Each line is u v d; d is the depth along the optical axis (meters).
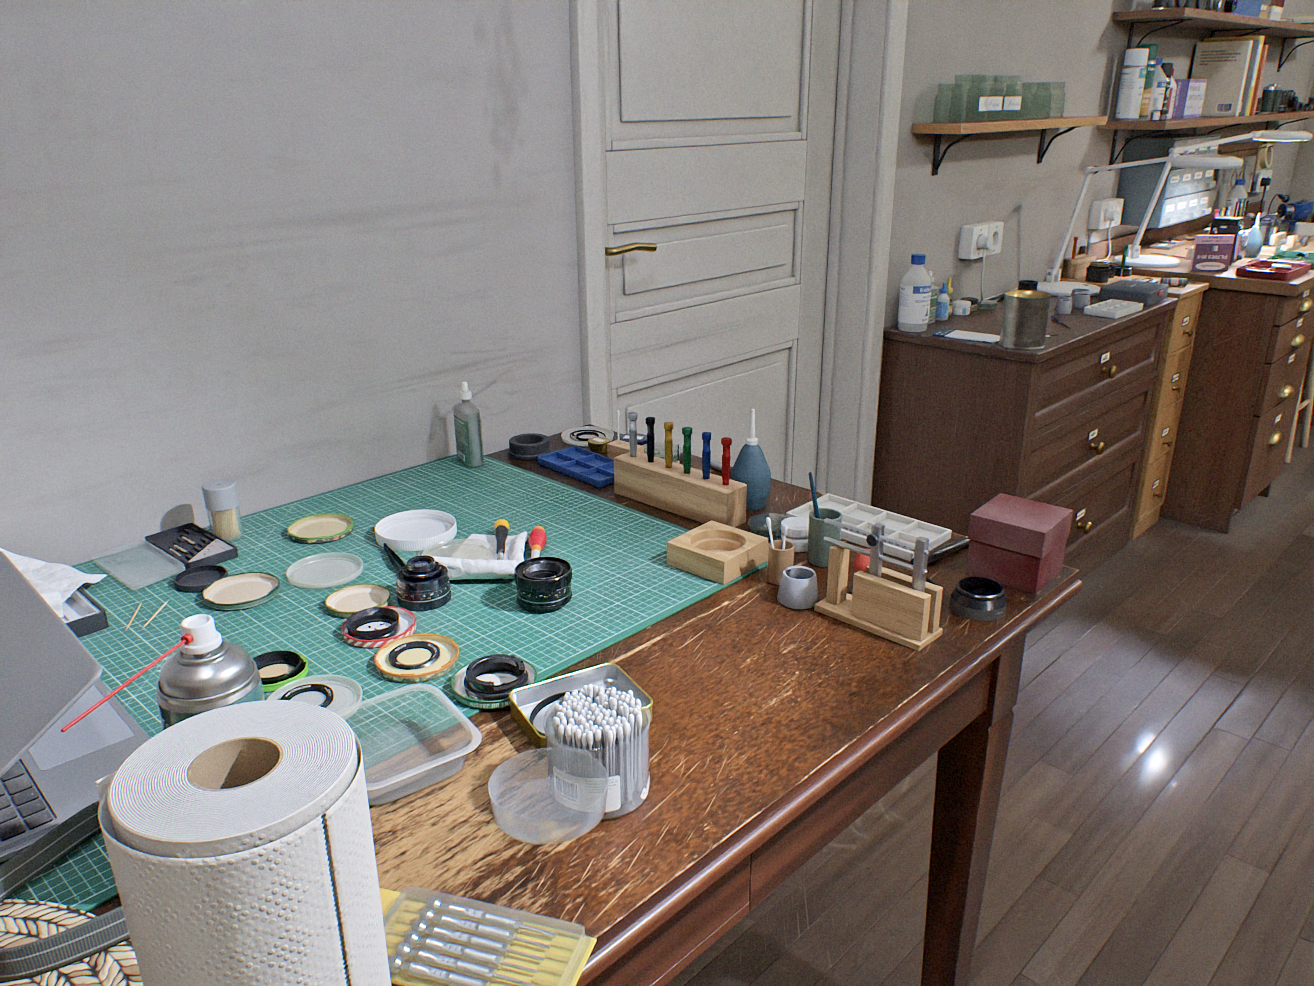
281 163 1.338
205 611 1.139
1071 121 2.696
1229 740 2.172
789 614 1.129
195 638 0.678
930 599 1.060
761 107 2.161
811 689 0.986
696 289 2.165
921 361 2.468
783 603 1.146
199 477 1.362
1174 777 2.056
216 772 0.530
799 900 1.748
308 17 1.318
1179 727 2.218
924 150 2.451
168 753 0.522
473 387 1.653
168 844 0.461
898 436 2.570
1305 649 2.524
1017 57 2.662
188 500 1.359
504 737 0.916
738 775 0.862
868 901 1.746
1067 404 2.483
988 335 2.404
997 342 2.352
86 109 1.163
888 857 1.845
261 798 0.488
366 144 1.417
